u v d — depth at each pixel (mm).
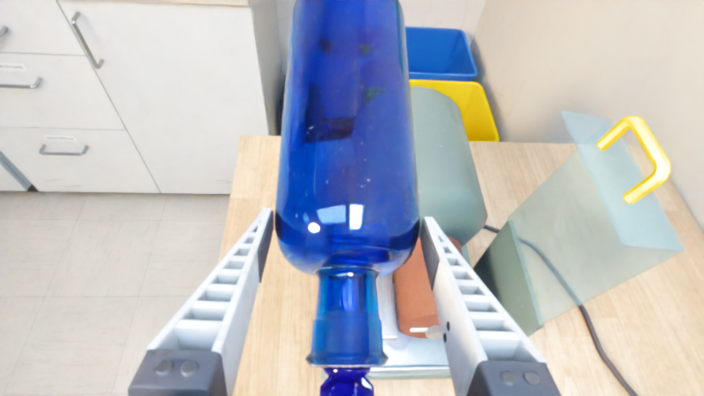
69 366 1242
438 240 183
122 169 1389
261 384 434
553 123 1005
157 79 1090
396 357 437
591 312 510
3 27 946
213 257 1486
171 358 114
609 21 812
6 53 1009
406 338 447
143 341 1300
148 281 1415
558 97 985
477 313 141
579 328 497
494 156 652
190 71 1073
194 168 1399
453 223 398
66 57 1025
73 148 1296
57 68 1050
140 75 1077
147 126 1229
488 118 1228
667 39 673
